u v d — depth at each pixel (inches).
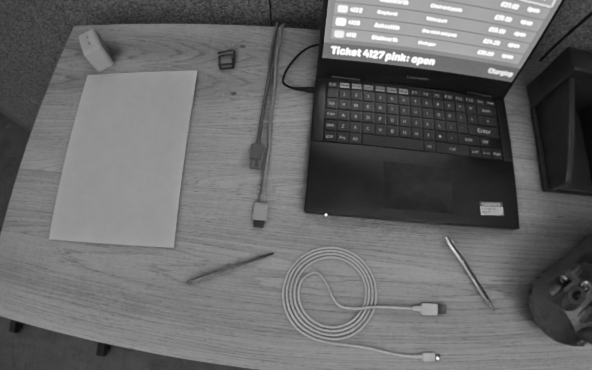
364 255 18.05
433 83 19.94
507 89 19.42
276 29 22.25
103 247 18.27
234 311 17.24
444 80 19.62
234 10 23.72
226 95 21.08
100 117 20.60
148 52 22.27
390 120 19.65
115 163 19.62
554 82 18.01
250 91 21.14
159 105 20.76
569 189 18.34
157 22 25.32
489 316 16.90
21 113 43.17
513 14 15.27
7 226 18.64
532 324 16.66
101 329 16.91
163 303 17.36
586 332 12.54
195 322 17.07
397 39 17.69
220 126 20.43
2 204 50.13
